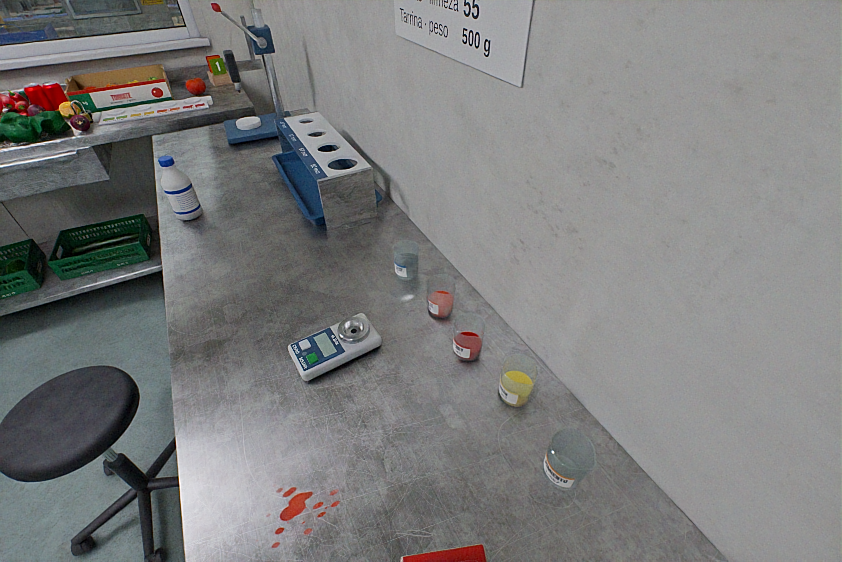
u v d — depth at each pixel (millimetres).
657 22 397
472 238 863
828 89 305
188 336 832
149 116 1791
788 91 326
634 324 544
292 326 847
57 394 1146
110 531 1392
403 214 1158
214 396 726
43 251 2258
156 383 1835
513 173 670
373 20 951
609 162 498
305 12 1400
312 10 1326
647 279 503
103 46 2012
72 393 1147
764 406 424
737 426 458
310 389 733
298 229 1111
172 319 868
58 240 2132
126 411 1114
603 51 458
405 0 789
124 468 1295
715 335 447
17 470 991
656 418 563
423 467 626
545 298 702
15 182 1650
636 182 474
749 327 412
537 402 705
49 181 1700
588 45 472
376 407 704
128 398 1138
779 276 374
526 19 536
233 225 1132
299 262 1005
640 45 419
